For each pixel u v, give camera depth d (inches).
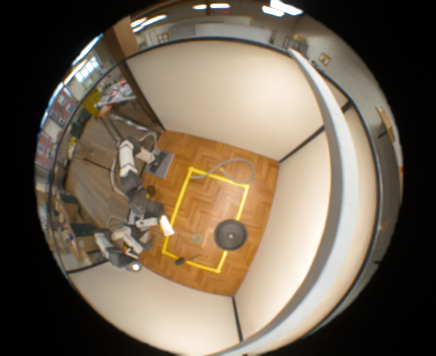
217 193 32.79
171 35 57.16
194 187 33.13
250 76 12.80
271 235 25.28
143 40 80.49
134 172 14.83
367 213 3.81
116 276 13.48
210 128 30.83
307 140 19.93
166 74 14.82
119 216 61.48
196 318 11.52
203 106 22.83
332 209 1.98
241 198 32.49
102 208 61.79
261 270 20.93
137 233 14.78
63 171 58.02
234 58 10.35
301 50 47.67
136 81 15.92
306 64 3.93
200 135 36.26
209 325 9.48
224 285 25.41
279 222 24.25
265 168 34.69
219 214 31.38
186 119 29.34
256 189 33.12
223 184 33.42
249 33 42.77
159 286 20.11
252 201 32.28
